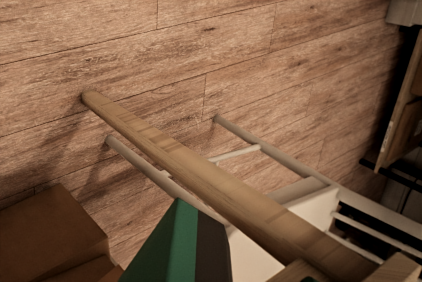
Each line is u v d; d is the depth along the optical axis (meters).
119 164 1.228
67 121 1.063
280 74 1.520
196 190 0.737
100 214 1.264
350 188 2.330
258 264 0.929
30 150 1.033
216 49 1.276
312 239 0.578
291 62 1.530
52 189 1.105
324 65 1.670
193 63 1.242
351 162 2.198
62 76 1.004
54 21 0.938
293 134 1.740
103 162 1.188
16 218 1.020
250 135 1.270
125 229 1.357
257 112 1.529
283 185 1.863
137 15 1.061
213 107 1.374
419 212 2.533
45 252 0.919
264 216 0.621
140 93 1.169
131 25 1.062
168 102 1.245
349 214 2.320
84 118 1.090
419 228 0.910
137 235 1.405
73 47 0.991
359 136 2.129
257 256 0.911
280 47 1.457
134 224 1.374
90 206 1.226
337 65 1.728
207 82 1.310
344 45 1.699
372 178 2.467
